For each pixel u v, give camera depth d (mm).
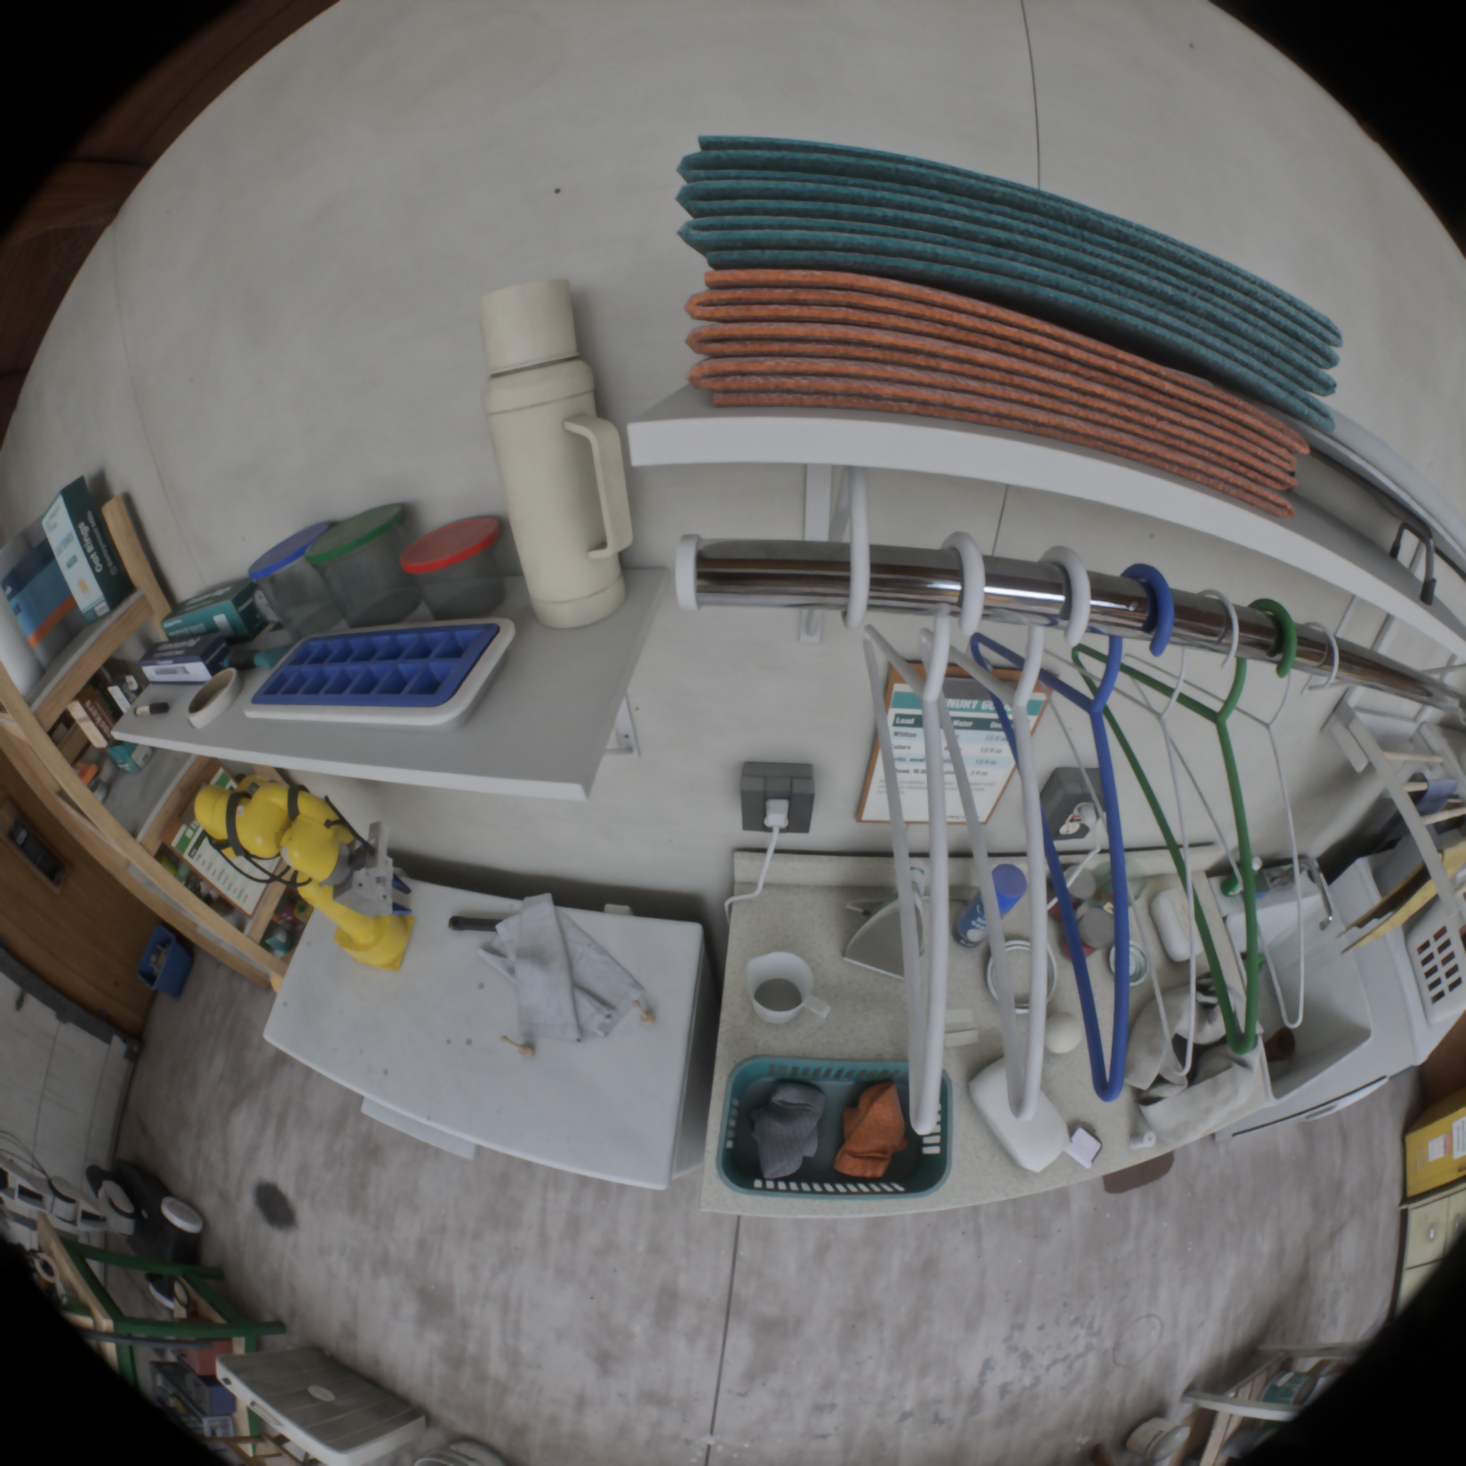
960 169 88
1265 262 143
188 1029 1190
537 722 361
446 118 167
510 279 311
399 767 333
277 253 226
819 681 619
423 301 315
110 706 715
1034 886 220
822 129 202
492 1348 628
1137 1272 620
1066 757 665
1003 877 679
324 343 326
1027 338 132
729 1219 1048
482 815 923
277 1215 758
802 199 111
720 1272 918
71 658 339
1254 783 655
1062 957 753
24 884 568
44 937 623
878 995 752
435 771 329
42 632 345
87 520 336
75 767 591
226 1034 1242
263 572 402
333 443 416
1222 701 294
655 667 628
